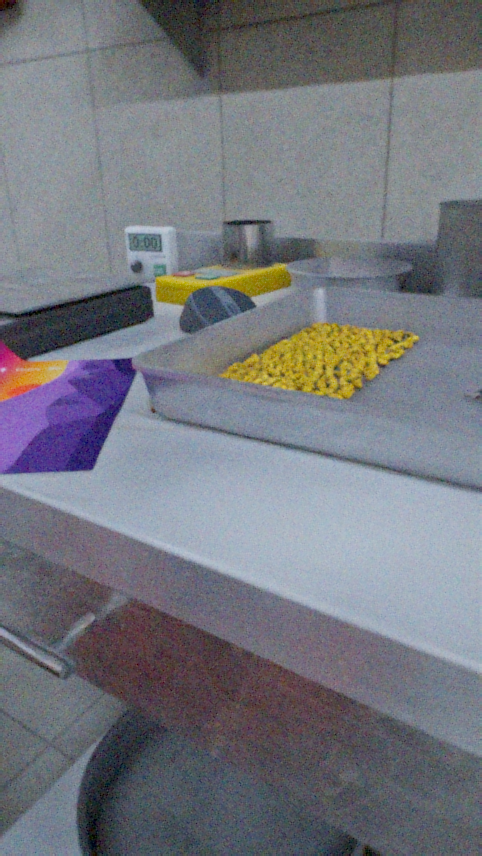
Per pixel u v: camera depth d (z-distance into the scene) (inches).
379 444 12.65
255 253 30.33
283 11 30.34
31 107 41.61
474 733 8.32
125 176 39.23
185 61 34.17
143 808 35.53
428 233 30.16
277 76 31.61
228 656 12.66
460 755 10.17
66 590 15.34
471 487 12.12
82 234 43.05
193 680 13.64
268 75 31.86
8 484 12.91
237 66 32.61
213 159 35.31
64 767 45.24
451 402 16.46
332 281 25.55
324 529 10.99
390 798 11.45
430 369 19.08
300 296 23.04
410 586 9.46
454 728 8.48
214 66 33.33
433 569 9.84
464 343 21.42
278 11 30.47
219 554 10.36
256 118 33.02
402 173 29.87
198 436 14.88
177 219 38.14
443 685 8.33
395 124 29.28
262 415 13.93
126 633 14.49
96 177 40.58
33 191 44.27
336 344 20.97
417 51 27.71
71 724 48.76
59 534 12.35
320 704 11.62
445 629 8.58
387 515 11.37
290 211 33.79
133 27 35.24
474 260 23.72
